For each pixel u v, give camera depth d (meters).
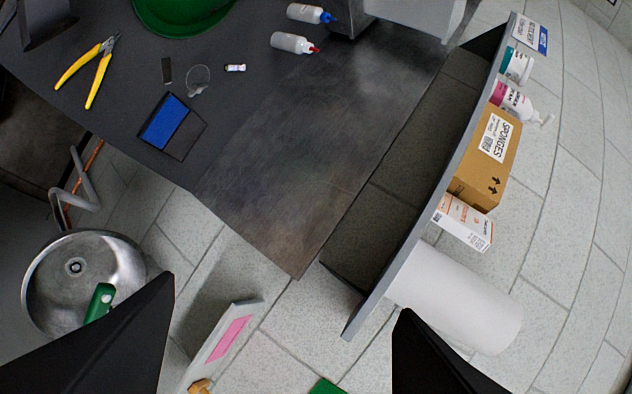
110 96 0.305
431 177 0.536
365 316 0.303
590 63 0.552
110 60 0.268
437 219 0.359
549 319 0.391
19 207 0.530
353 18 0.590
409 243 0.321
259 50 0.536
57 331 0.272
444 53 0.620
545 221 0.458
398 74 0.616
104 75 0.274
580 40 0.593
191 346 0.505
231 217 0.569
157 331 0.053
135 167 0.700
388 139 0.564
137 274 0.459
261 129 0.628
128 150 0.393
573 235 0.430
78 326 0.339
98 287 0.316
